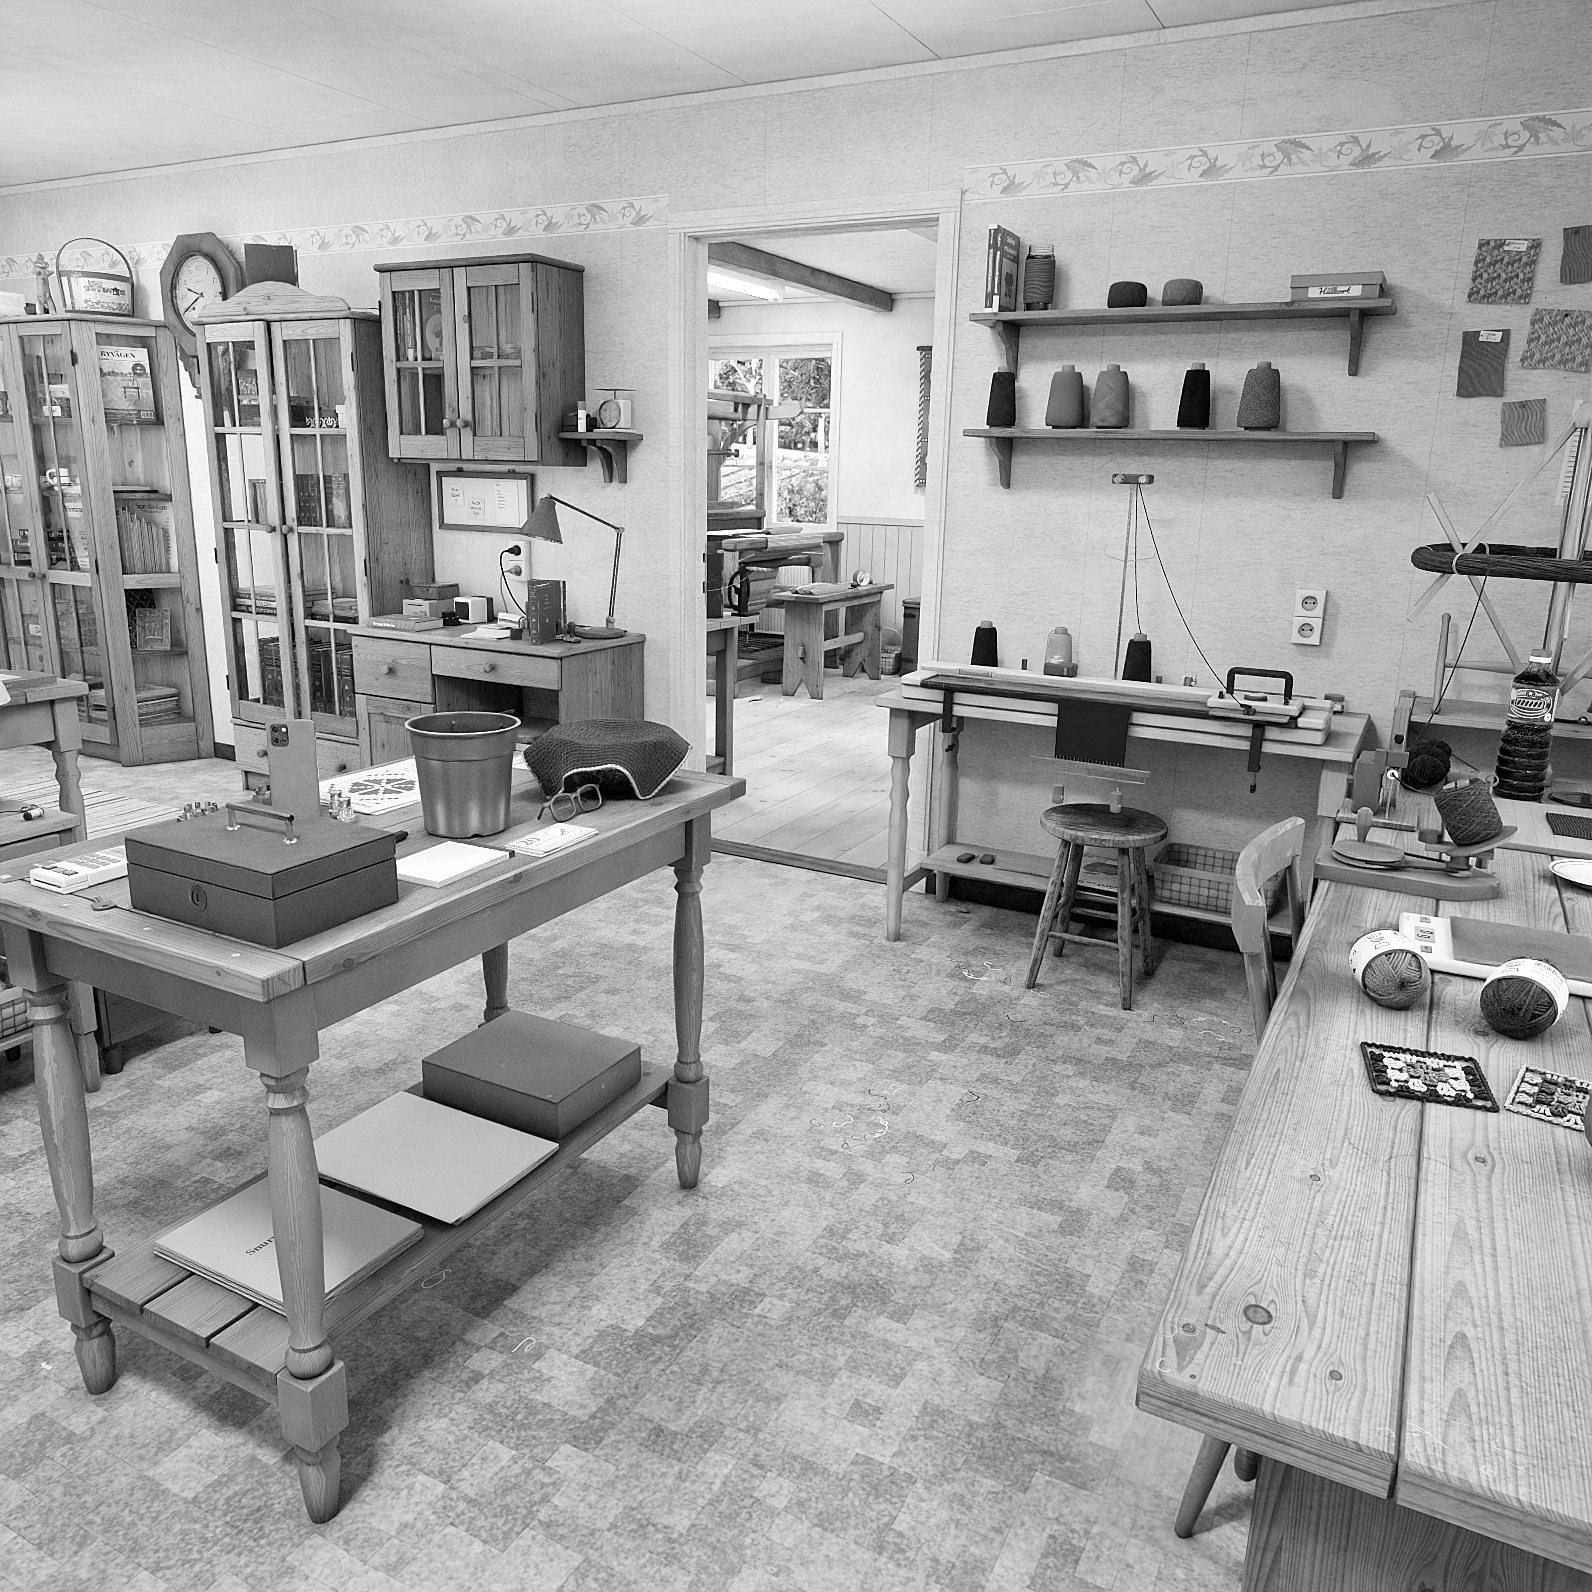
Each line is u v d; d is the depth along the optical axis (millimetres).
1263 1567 797
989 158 3352
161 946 1349
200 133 4326
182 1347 1609
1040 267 3241
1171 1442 1709
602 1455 1663
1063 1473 1652
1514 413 2905
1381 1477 715
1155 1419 1750
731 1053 2808
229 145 4485
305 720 1791
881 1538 1545
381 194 4353
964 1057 2816
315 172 4473
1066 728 3015
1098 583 3454
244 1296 1635
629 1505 1585
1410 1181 990
